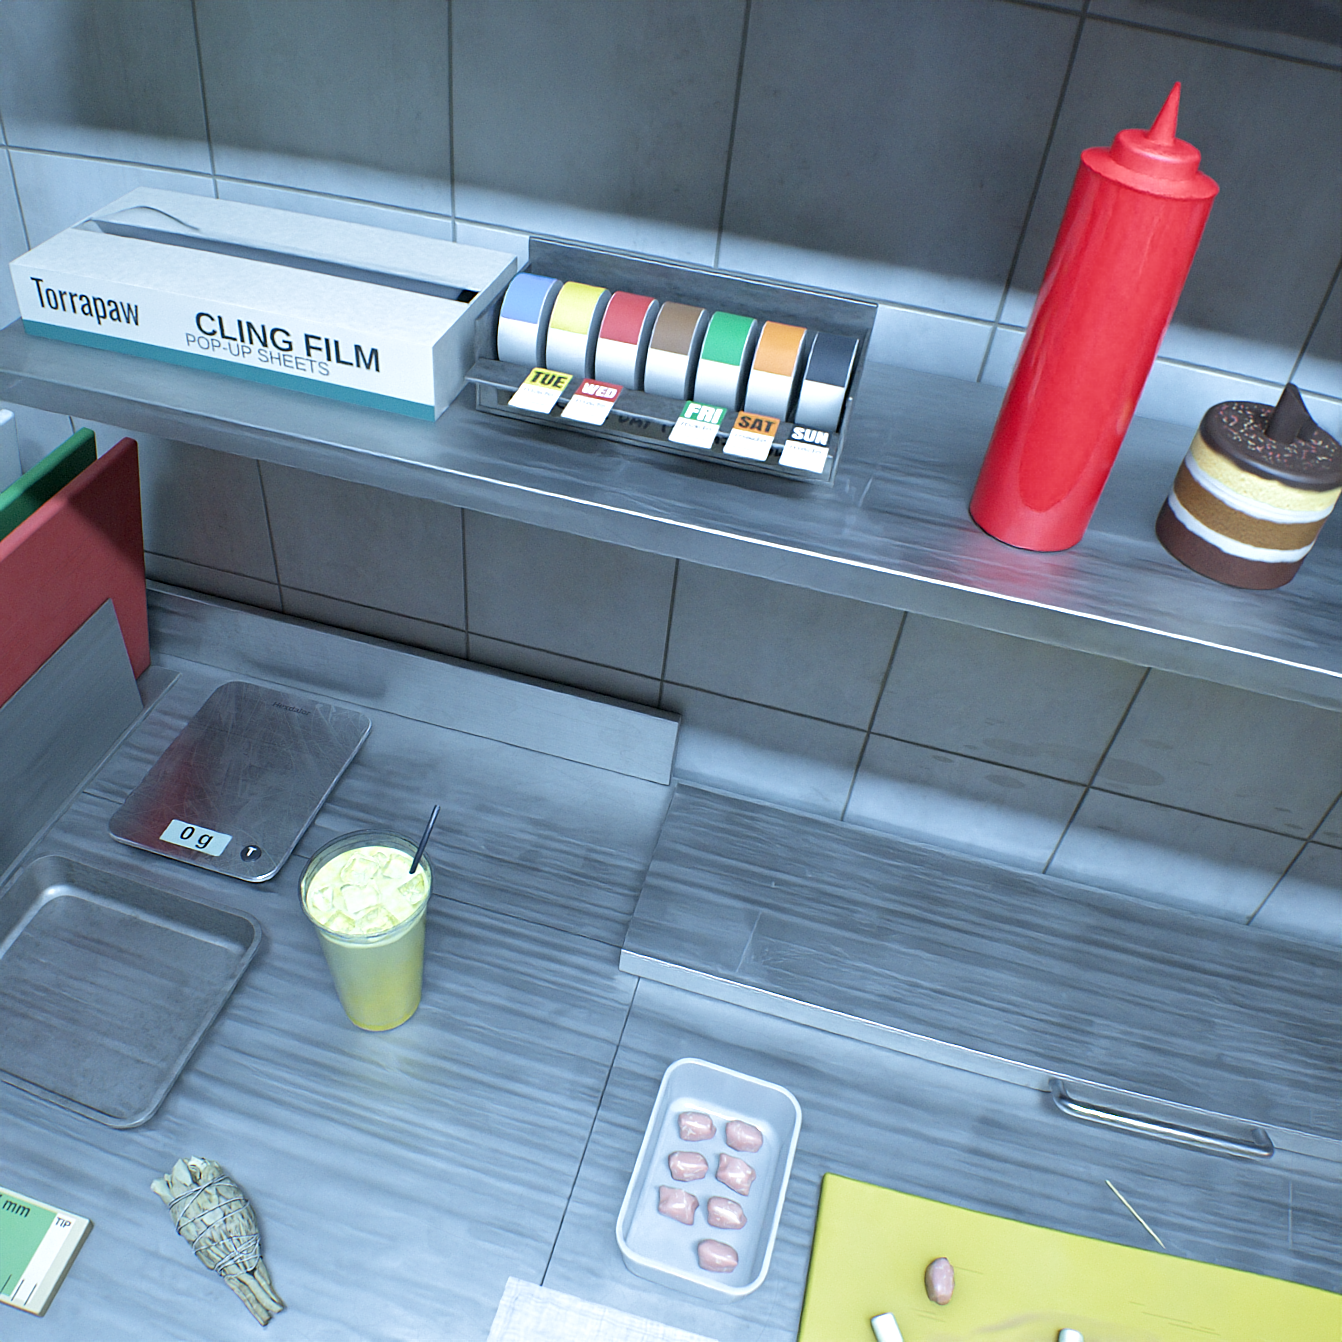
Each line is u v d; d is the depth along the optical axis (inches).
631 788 44.23
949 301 30.44
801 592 37.81
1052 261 22.28
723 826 41.55
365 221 33.51
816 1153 33.96
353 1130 33.26
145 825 40.03
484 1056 35.39
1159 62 25.46
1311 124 25.30
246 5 30.22
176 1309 28.92
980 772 40.77
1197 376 29.89
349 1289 29.88
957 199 28.74
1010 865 43.36
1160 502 27.44
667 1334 29.71
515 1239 31.34
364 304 27.34
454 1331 29.34
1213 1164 34.45
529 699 43.45
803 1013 36.71
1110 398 22.78
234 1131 32.87
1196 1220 33.03
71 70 32.71
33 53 32.64
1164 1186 33.83
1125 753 38.49
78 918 37.69
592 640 41.73
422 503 39.76
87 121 33.69
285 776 42.28
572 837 42.16
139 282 27.30
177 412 26.93
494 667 43.60
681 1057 35.94
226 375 28.15
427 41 29.69
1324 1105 34.80
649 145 29.94
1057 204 28.16
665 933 37.86
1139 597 24.43
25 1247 29.17
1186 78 25.50
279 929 38.17
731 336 26.57
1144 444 29.53
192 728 43.68
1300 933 41.61
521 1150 33.27
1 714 36.58
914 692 39.24
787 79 28.01
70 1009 35.17
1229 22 24.50
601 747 44.09
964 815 42.33
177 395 27.25
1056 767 39.68
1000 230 28.94
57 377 27.46
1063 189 27.89
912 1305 30.27
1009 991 37.32
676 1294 30.58
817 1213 32.32
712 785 44.99
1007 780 40.67
